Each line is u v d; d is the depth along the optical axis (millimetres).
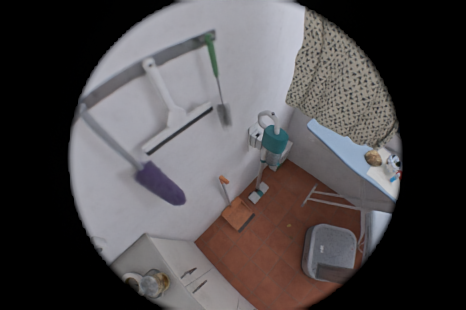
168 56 313
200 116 459
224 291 872
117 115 308
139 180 385
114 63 242
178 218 851
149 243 632
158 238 763
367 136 512
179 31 296
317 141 945
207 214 1209
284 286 1161
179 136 495
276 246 1351
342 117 548
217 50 402
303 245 1273
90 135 282
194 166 665
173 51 314
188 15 284
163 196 483
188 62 363
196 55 366
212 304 601
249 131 853
